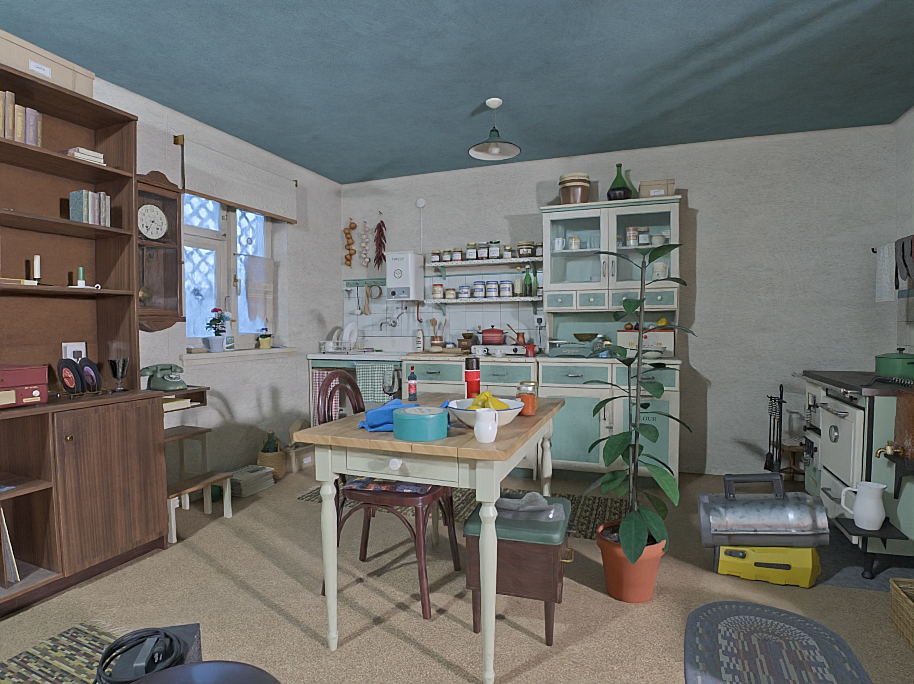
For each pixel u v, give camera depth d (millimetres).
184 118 2971
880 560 2162
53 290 2031
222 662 954
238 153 3405
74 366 2094
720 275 3491
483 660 1447
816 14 1968
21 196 2150
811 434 2605
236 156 3389
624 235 3701
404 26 2104
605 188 3748
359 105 2882
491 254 3912
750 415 3454
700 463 3581
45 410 1858
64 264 2335
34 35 2047
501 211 4042
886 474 1953
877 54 2249
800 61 2347
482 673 1449
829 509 2315
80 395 2134
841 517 2163
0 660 1516
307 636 1711
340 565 2241
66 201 2336
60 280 2319
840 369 3248
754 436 3449
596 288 3490
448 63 2420
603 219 3455
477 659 1590
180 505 2974
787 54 2288
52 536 1917
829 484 2326
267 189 3597
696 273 3547
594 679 1485
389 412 1633
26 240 2175
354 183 4484
